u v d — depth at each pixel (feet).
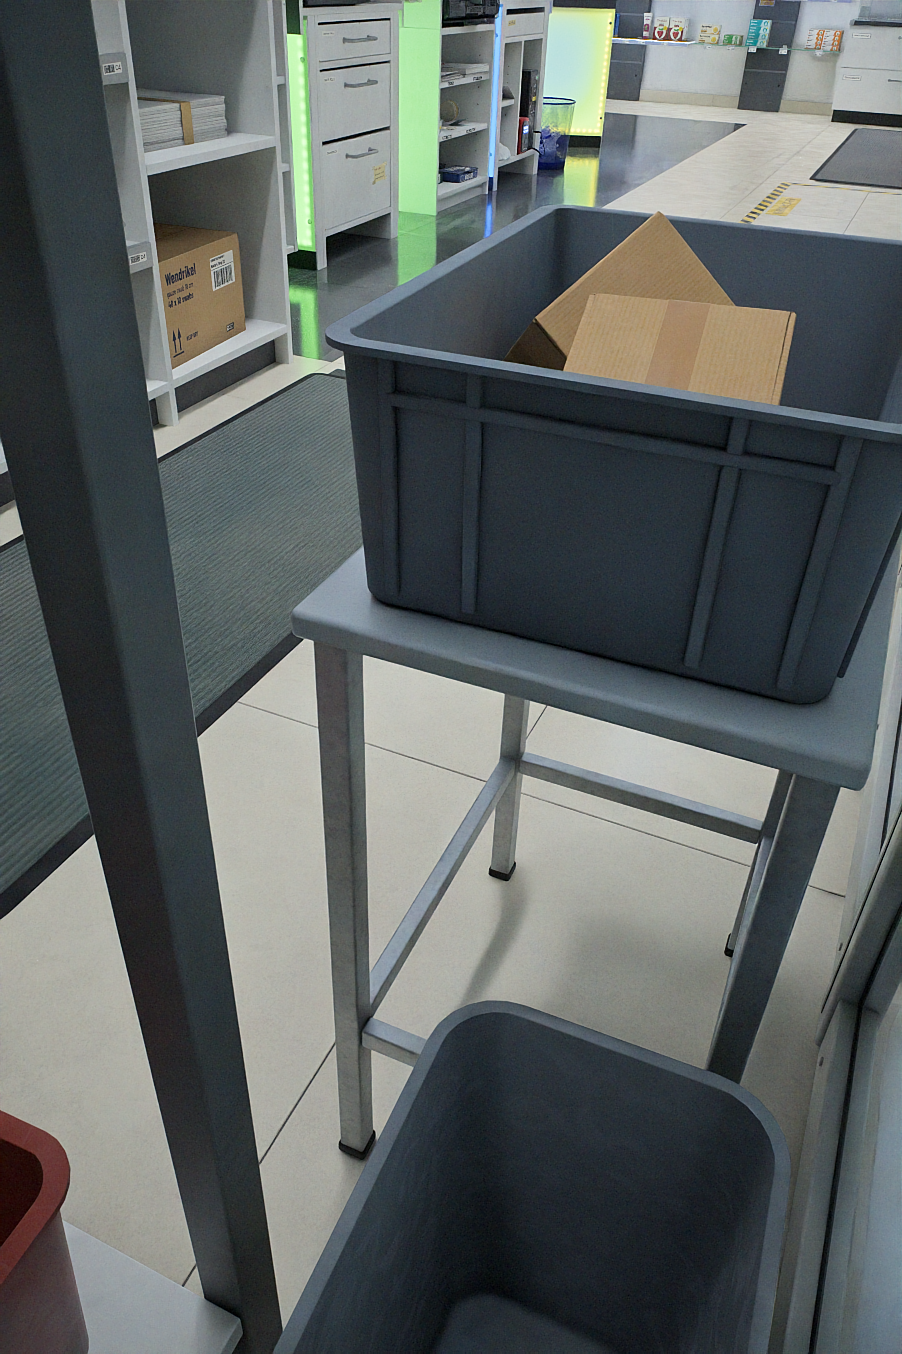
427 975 3.424
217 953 1.356
